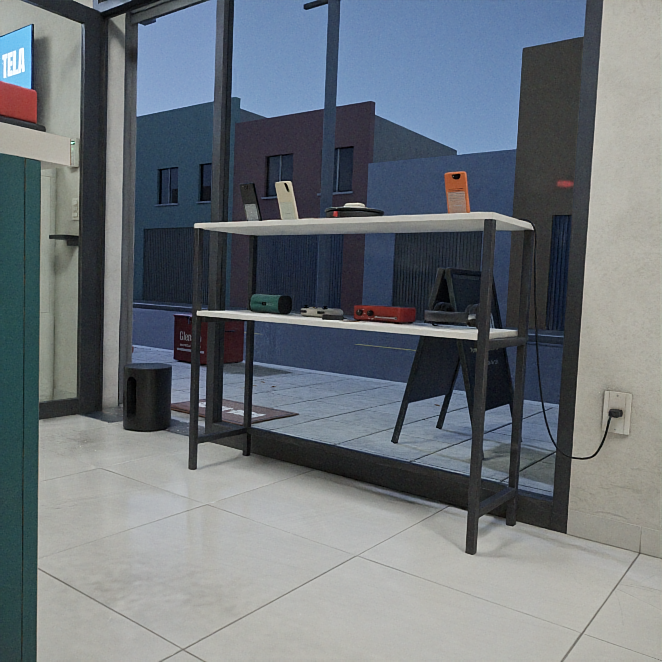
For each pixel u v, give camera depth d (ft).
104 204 11.321
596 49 6.198
